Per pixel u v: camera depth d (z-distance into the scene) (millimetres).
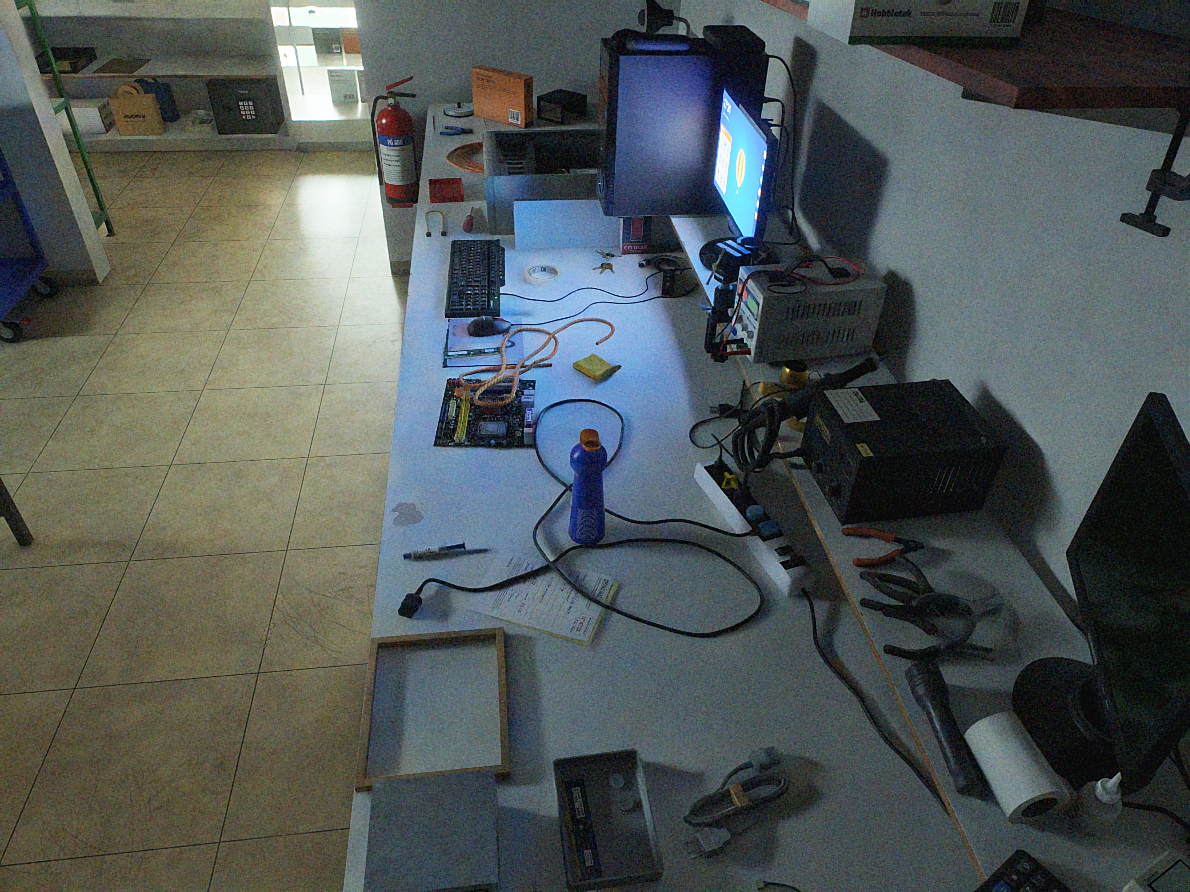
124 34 5149
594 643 1323
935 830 1099
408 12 3303
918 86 1597
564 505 1575
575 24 3407
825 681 1279
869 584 1240
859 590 1230
